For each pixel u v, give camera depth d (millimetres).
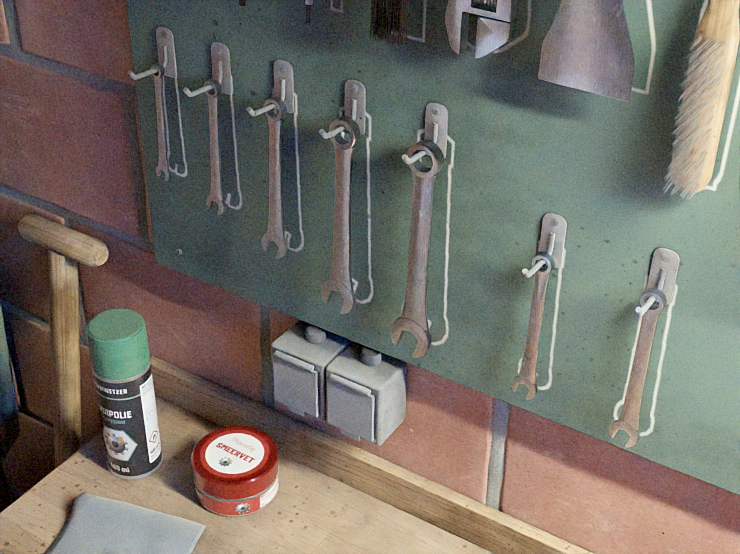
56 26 1221
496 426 1148
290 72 1038
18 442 1730
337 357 1174
